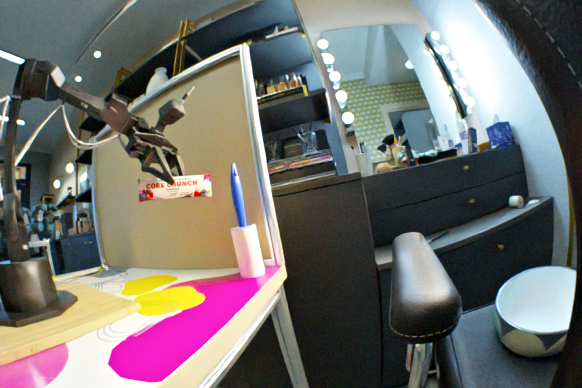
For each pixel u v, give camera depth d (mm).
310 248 576
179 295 305
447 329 104
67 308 141
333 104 1057
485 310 266
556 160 313
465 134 780
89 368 65
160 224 548
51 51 707
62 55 888
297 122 1034
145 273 489
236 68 517
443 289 130
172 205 539
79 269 928
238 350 216
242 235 393
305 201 585
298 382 405
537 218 384
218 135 515
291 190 593
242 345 229
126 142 610
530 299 173
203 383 141
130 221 585
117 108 321
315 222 577
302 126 1067
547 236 355
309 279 573
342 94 920
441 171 657
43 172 2090
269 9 933
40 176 2001
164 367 107
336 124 1030
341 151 1020
